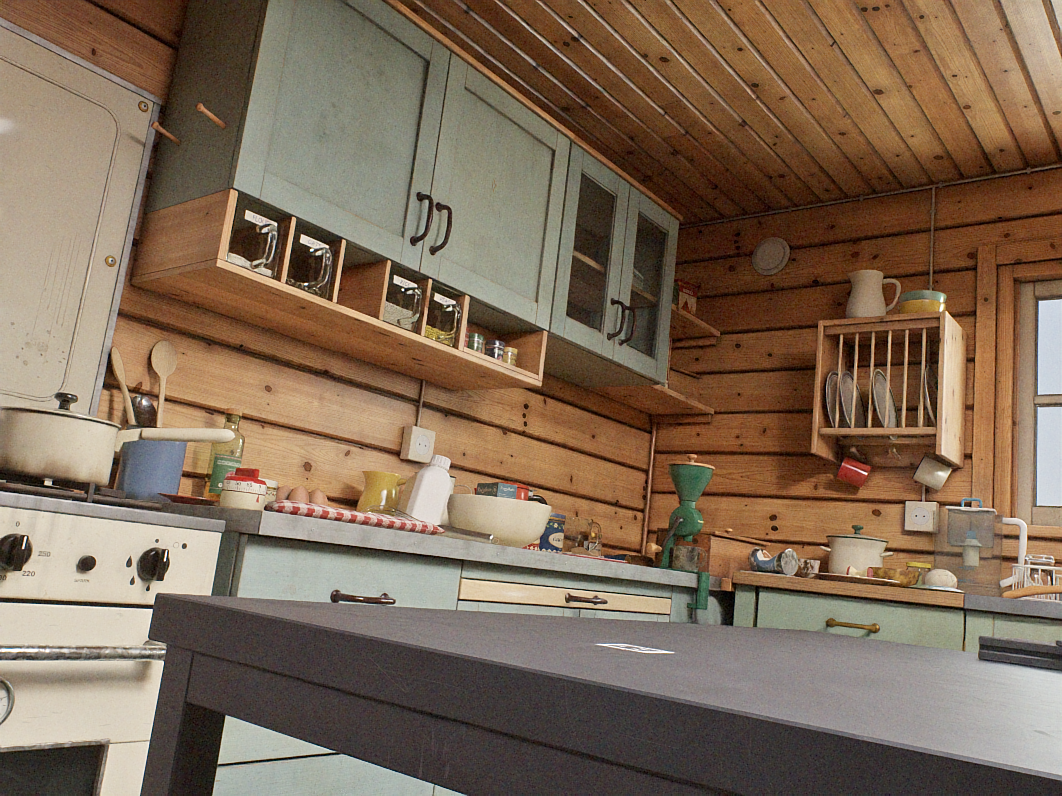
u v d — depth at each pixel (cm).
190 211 164.6
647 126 267.3
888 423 261.9
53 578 107.7
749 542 247.9
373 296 186.1
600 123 267.2
